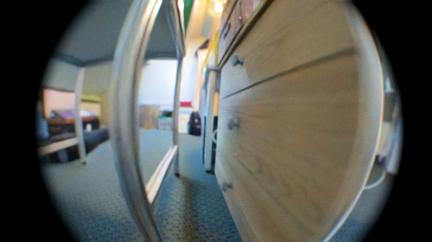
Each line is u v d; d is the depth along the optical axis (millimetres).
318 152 88
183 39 408
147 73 2258
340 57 57
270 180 161
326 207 65
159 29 317
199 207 414
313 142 96
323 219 64
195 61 2490
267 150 178
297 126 119
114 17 184
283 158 140
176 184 559
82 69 393
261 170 190
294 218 100
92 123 1064
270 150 170
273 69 160
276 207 135
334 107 72
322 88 83
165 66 2340
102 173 467
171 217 335
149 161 779
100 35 236
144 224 147
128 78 113
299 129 116
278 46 139
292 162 123
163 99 2467
